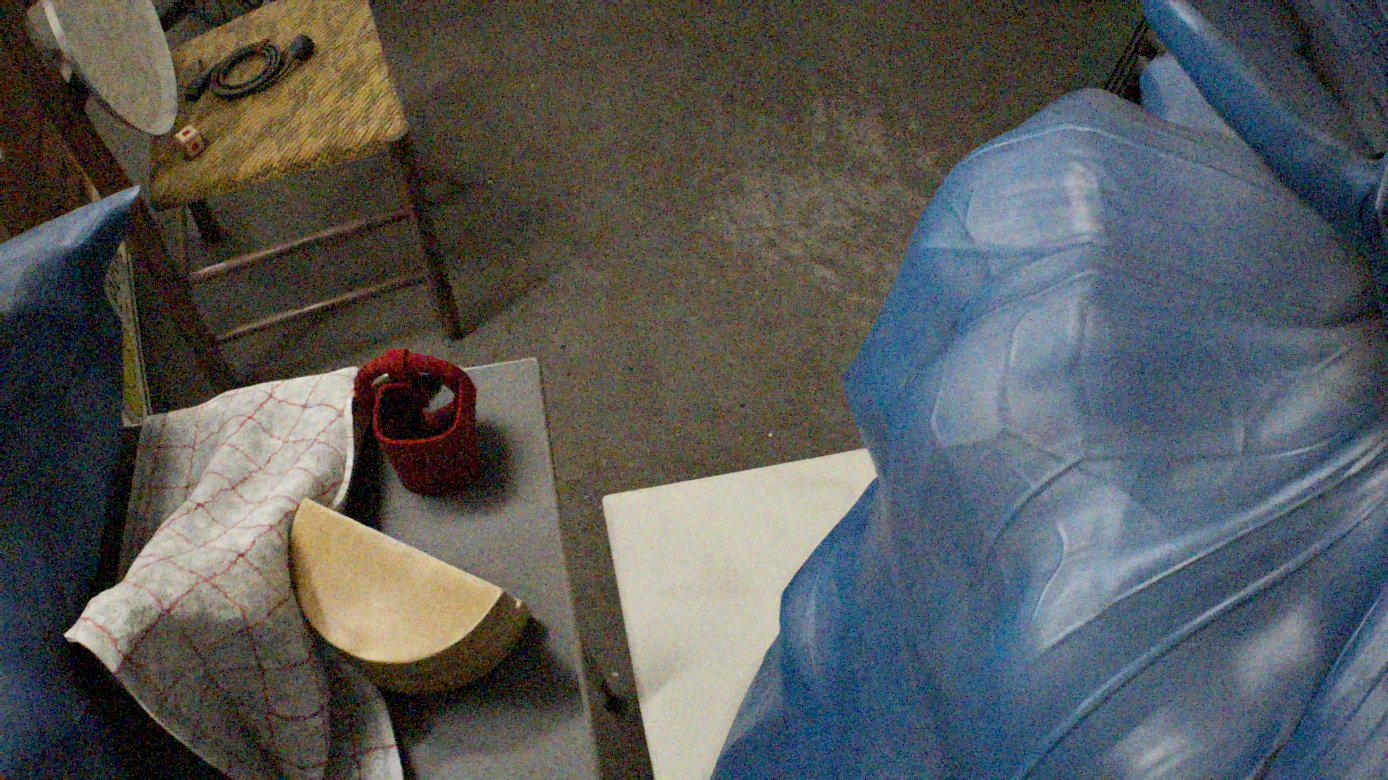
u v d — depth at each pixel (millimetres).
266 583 494
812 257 1718
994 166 243
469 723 557
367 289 1480
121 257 1668
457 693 568
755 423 1533
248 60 1375
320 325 1658
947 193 257
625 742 1260
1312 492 167
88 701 420
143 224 1200
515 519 633
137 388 1498
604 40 2079
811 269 1703
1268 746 151
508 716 560
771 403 1553
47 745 372
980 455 212
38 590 447
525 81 2006
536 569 613
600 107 1951
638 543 655
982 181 246
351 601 516
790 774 368
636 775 1234
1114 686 179
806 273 1698
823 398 1556
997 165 242
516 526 630
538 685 571
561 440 1522
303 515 544
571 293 1683
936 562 229
